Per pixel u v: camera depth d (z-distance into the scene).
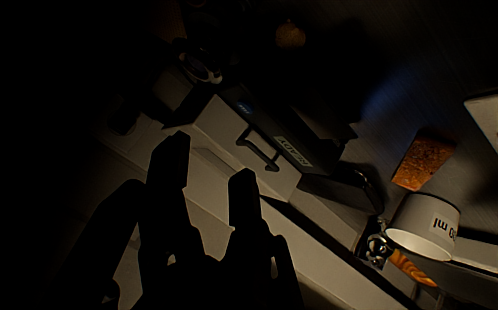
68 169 0.521
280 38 0.286
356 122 0.386
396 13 0.227
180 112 0.435
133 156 0.528
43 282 0.503
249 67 0.303
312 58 0.325
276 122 0.328
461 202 0.412
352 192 0.545
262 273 0.141
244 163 0.368
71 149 0.524
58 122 0.514
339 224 0.867
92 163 0.540
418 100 0.292
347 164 0.513
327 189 0.611
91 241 0.092
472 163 0.328
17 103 0.485
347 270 0.808
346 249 0.881
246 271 0.145
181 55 0.266
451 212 0.428
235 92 0.318
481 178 0.342
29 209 0.494
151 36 0.506
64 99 0.519
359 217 0.745
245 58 0.338
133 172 0.576
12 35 0.484
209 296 0.108
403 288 1.027
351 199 0.581
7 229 0.479
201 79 0.286
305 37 0.291
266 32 0.331
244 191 0.184
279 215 0.692
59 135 0.515
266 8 0.299
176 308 0.104
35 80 0.498
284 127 0.331
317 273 0.752
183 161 0.145
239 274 0.137
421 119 0.313
